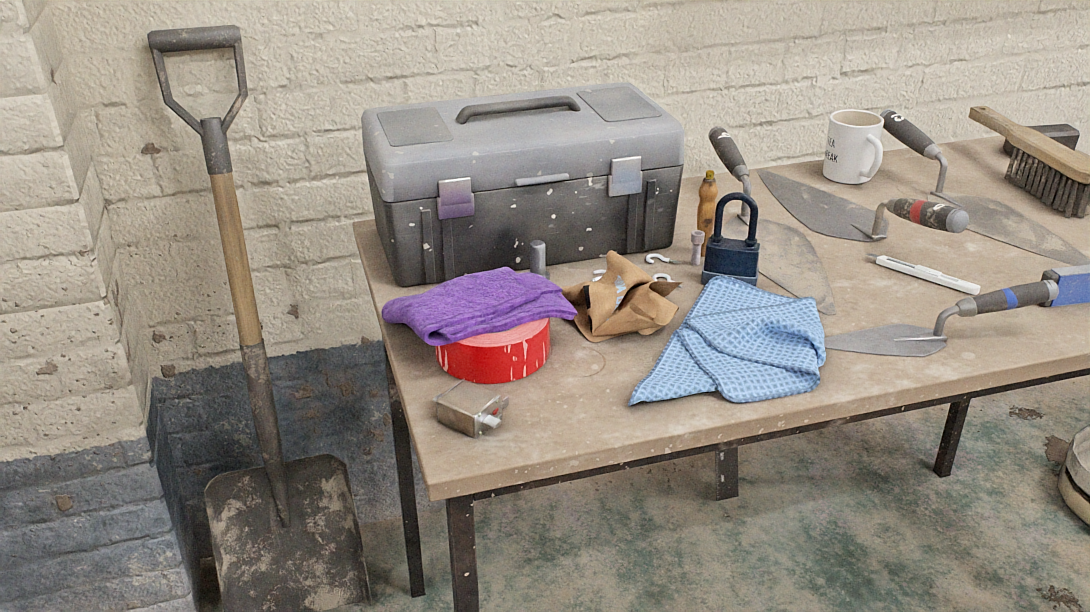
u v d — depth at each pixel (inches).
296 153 58.43
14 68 45.74
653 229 50.02
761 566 70.40
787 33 64.03
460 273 48.03
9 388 53.61
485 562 71.02
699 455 81.40
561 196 47.30
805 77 66.12
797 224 53.36
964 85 70.34
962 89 70.46
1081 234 51.81
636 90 52.11
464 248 47.31
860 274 48.26
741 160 53.69
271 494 64.02
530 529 73.94
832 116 57.72
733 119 66.12
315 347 65.55
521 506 76.18
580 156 46.52
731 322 43.87
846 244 51.16
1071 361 41.92
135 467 58.53
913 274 47.91
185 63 54.06
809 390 39.53
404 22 56.39
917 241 51.35
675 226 53.34
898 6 65.47
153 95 54.42
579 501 76.61
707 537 73.00
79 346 53.54
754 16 62.72
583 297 44.93
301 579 66.26
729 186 58.07
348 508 65.73
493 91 60.08
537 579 69.51
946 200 55.63
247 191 58.73
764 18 63.00
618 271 44.44
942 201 55.53
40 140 47.60
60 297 51.82
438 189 45.18
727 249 46.14
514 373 40.24
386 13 55.84
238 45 53.24
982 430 84.01
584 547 72.22
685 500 76.58
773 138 67.84
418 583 67.60
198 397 64.87
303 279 62.75
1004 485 77.83
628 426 37.70
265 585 65.70
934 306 45.45
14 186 48.34
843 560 70.86
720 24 62.30
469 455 36.27
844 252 50.36
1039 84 72.28
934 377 40.39
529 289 42.04
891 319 44.47
